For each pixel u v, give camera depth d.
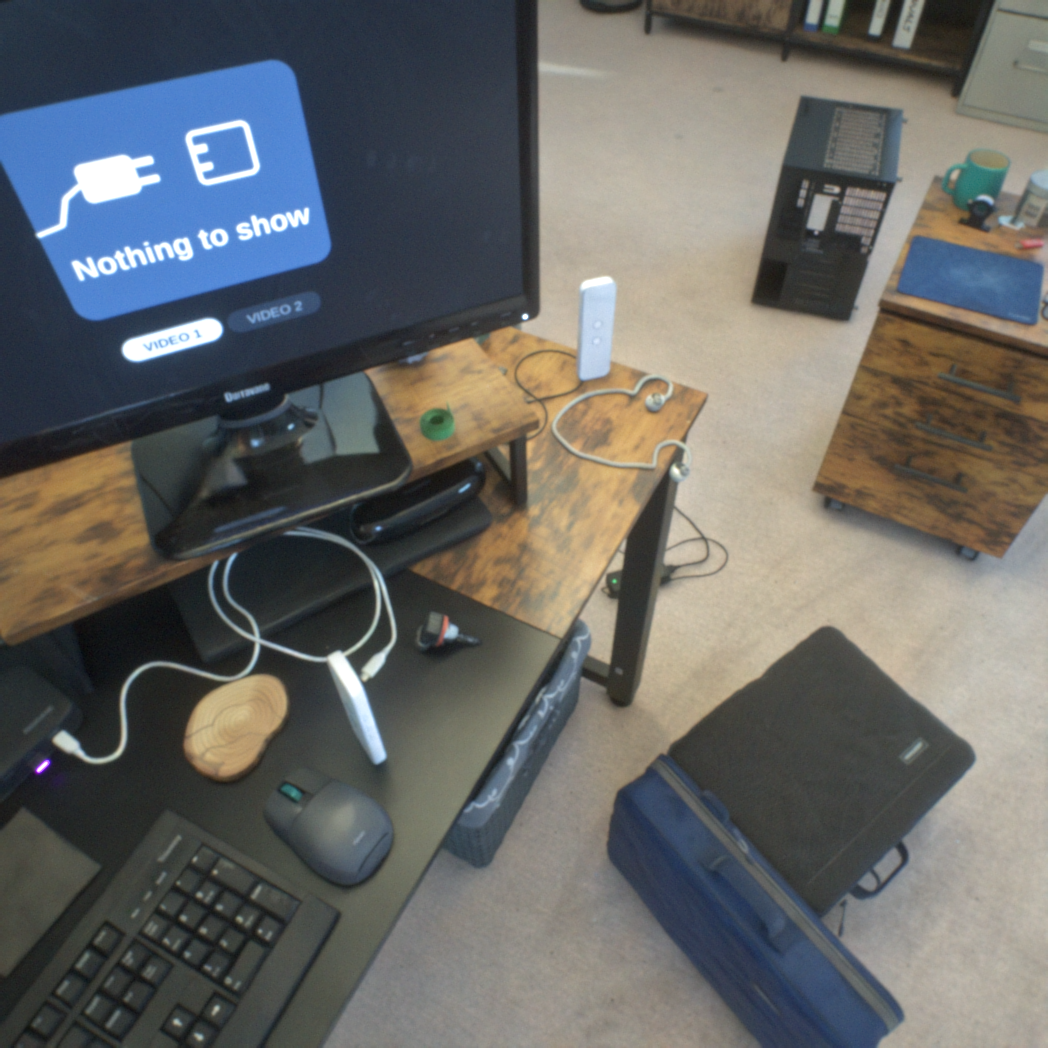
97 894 0.675
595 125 3.064
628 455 0.977
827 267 2.216
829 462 1.746
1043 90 2.911
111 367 0.668
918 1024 1.255
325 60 0.576
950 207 1.618
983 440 1.504
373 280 0.714
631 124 3.066
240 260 0.652
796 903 1.097
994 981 1.290
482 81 0.633
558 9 3.775
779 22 3.300
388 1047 1.247
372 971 1.313
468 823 1.226
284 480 0.771
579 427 1.007
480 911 1.368
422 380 0.877
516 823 1.459
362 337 0.750
